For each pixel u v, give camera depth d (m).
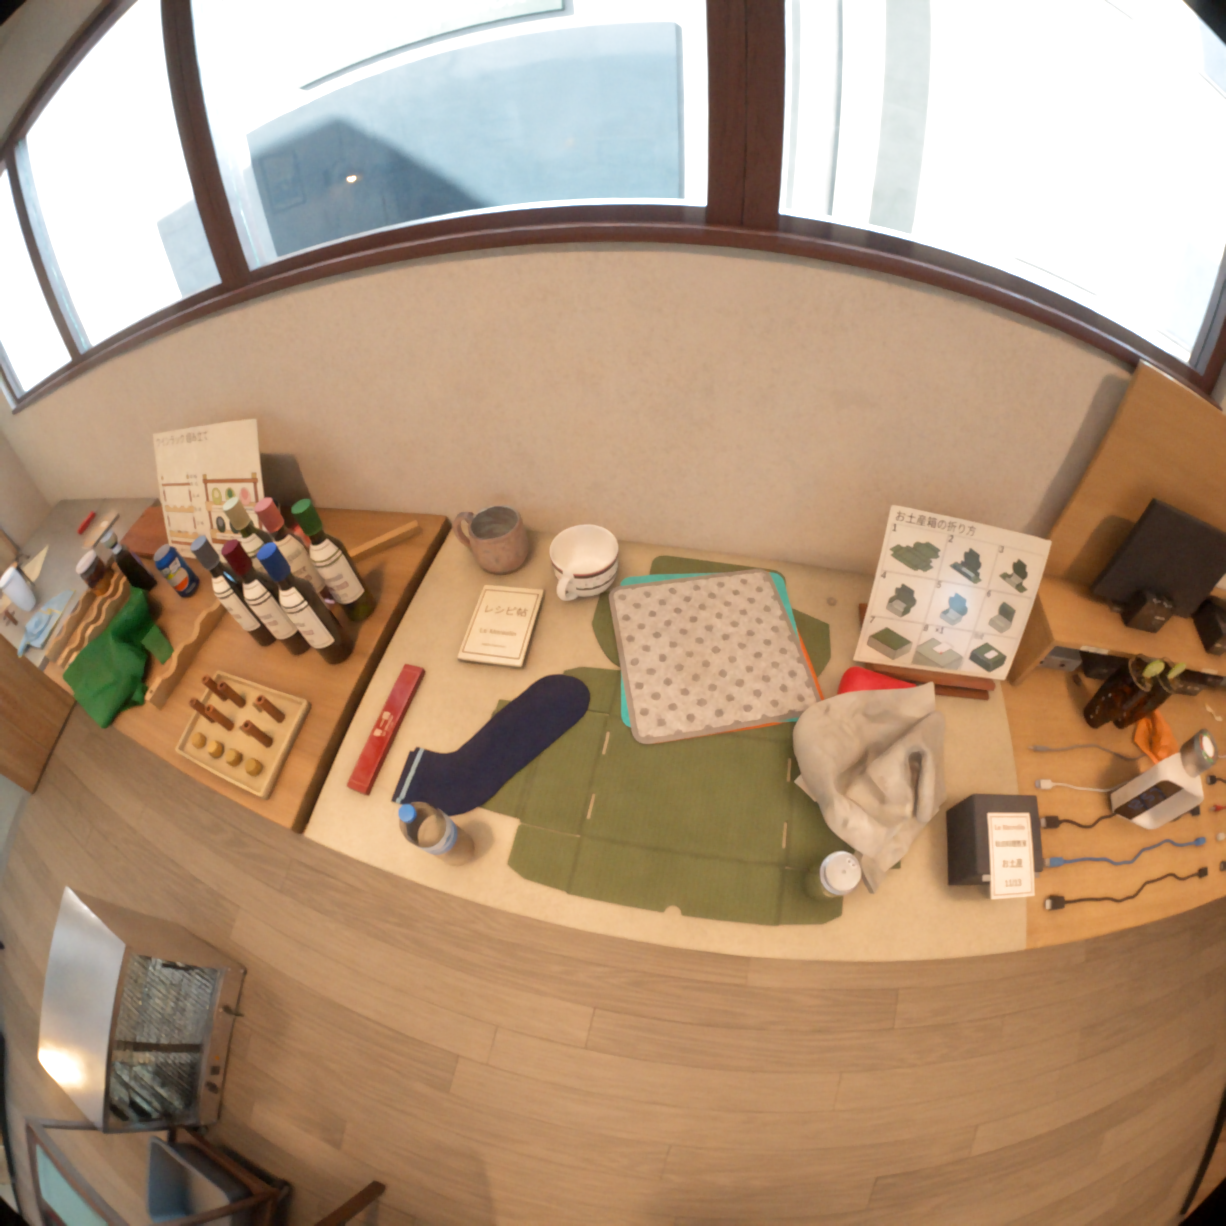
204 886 1.182
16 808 1.217
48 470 1.170
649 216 0.504
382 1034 0.964
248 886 1.203
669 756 0.661
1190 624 0.566
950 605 0.641
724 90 0.352
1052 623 0.607
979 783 0.588
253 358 0.726
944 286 0.435
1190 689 0.592
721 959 1.092
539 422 0.760
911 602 0.655
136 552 0.964
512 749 0.674
